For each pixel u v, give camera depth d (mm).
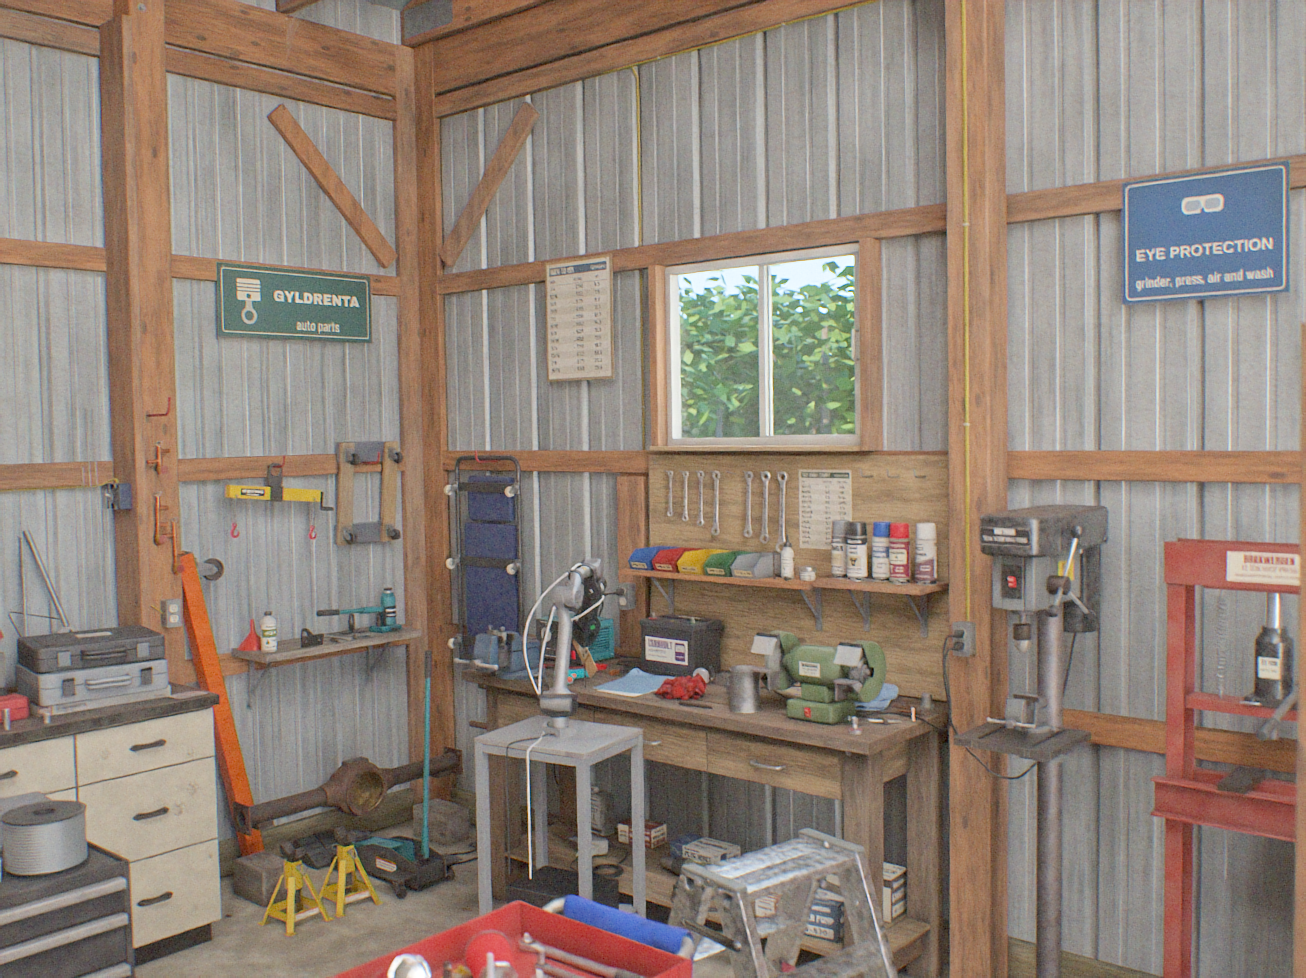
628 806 5076
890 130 4140
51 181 4487
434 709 5806
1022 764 3939
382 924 4538
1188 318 3542
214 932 4478
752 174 4518
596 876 4120
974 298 3782
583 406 5137
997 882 3887
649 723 4185
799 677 3856
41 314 4489
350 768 5090
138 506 4537
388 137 5636
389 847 4997
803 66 4352
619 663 4795
